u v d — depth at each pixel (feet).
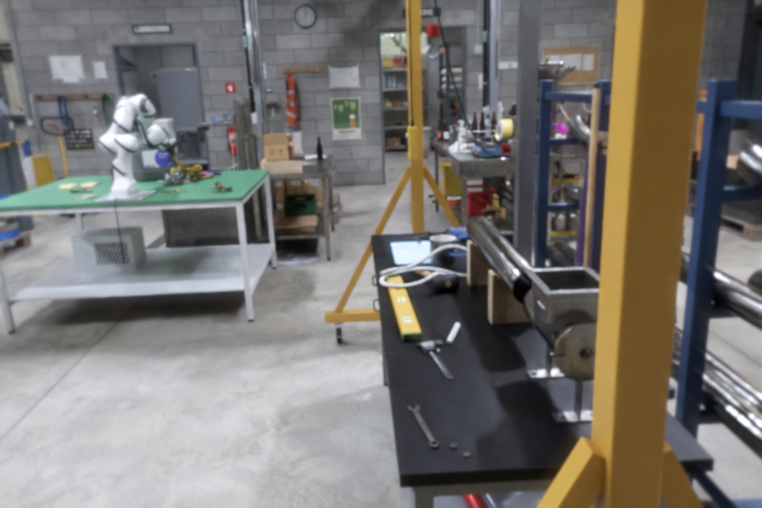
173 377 11.542
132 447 9.361
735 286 6.381
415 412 4.778
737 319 13.185
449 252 8.533
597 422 2.842
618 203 2.496
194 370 11.788
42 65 29.675
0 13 43.689
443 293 7.435
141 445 9.402
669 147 2.364
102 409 10.507
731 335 12.420
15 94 45.113
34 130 30.435
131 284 14.569
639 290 2.512
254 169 18.900
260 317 14.318
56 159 30.835
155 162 15.908
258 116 21.592
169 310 15.007
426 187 30.406
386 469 8.573
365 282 16.496
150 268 15.797
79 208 13.256
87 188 15.180
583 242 9.032
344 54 30.070
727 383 7.152
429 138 44.093
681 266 7.283
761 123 30.235
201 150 40.198
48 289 14.448
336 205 24.370
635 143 2.354
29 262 19.732
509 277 5.910
